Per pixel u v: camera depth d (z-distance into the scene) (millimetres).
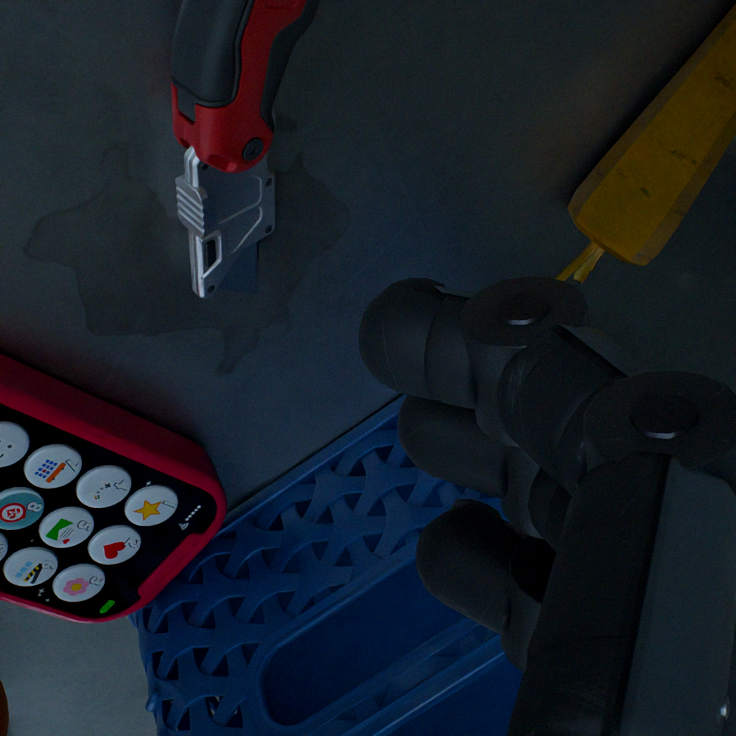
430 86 376
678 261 461
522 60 382
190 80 322
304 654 523
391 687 382
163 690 428
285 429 446
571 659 106
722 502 121
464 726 605
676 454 125
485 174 404
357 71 364
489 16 368
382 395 452
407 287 162
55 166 350
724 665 110
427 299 158
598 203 402
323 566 425
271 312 410
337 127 374
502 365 148
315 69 359
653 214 398
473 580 179
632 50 393
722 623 112
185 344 406
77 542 415
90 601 437
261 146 344
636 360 142
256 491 460
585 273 419
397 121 380
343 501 440
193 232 360
